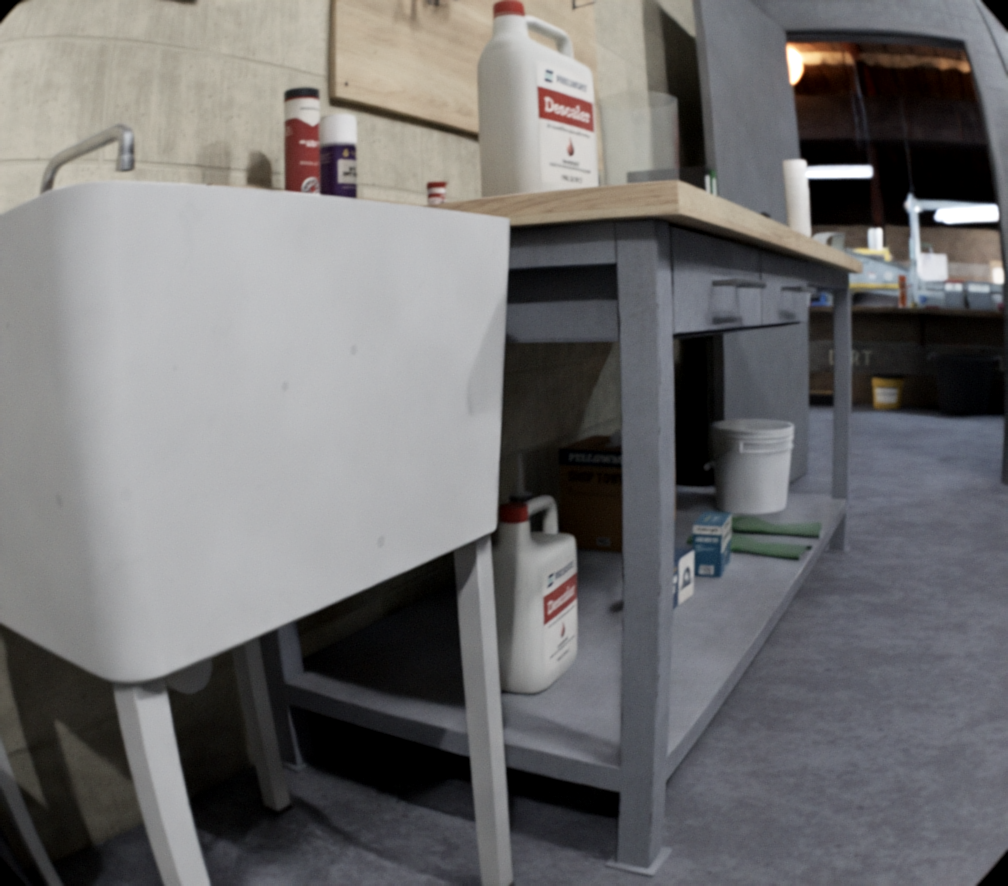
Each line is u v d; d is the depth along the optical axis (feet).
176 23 3.806
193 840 1.934
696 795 4.178
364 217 2.298
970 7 9.346
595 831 3.922
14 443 1.791
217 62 4.114
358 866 3.653
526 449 7.293
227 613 2.002
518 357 7.105
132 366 1.692
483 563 3.144
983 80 9.725
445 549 2.833
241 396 1.984
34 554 1.846
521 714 4.112
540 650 4.282
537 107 3.556
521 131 3.548
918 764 4.094
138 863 3.453
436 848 3.822
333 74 4.868
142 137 3.761
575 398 8.074
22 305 1.661
